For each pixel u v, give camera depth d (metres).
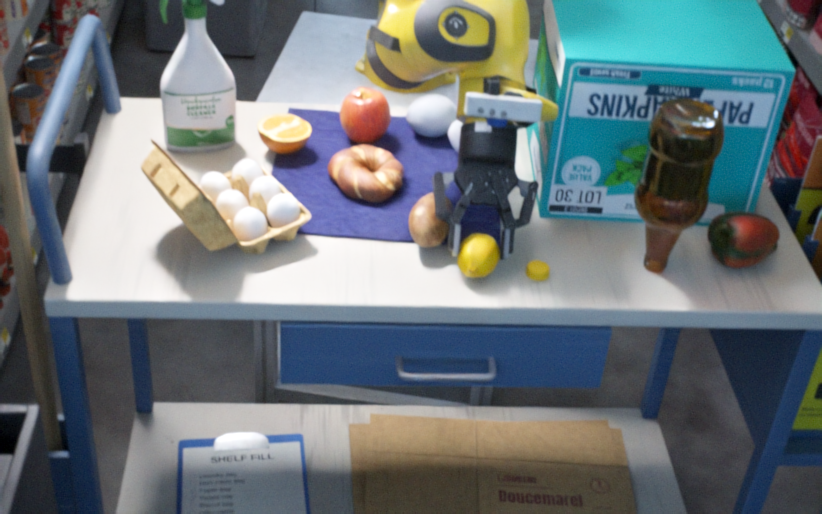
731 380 1.882
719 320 1.501
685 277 1.545
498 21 1.490
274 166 1.690
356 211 1.612
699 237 1.621
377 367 1.516
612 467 2.139
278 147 1.682
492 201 1.499
